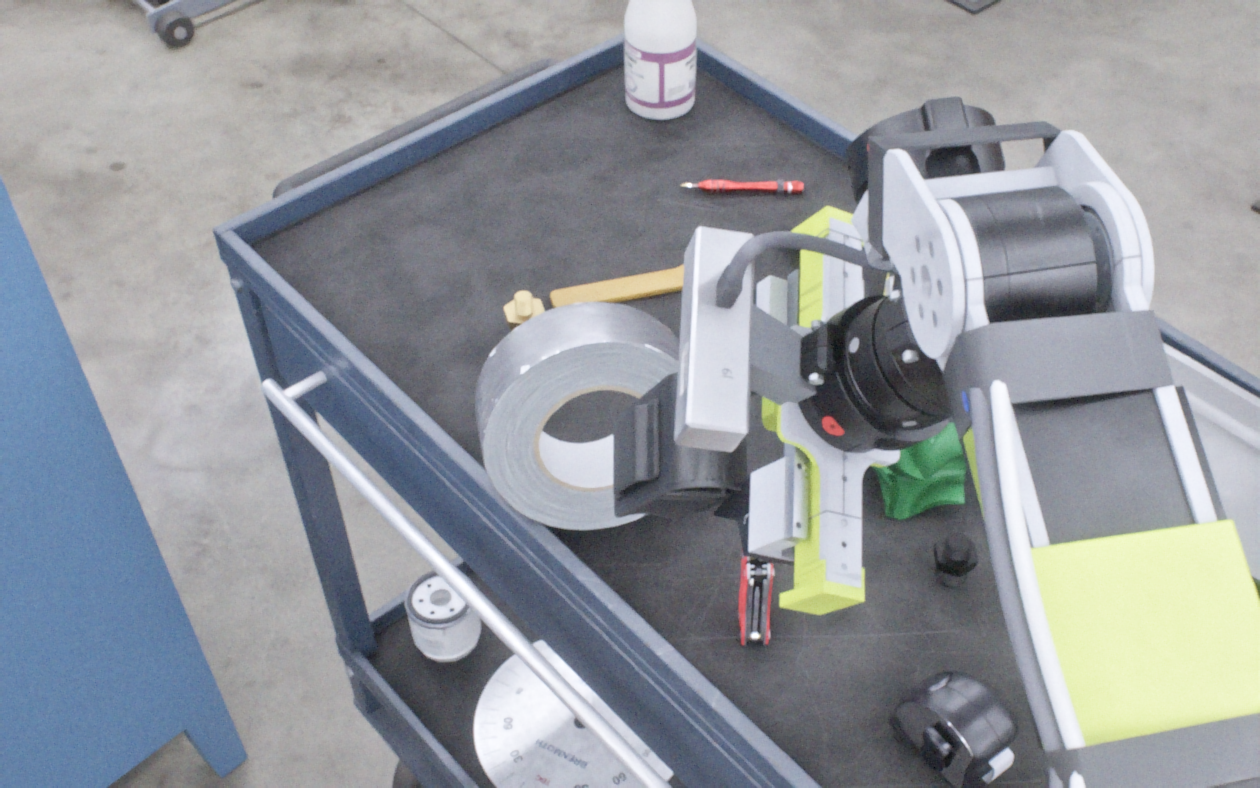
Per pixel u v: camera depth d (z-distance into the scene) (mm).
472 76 2824
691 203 1190
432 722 1520
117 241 2479
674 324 1089
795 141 1249
